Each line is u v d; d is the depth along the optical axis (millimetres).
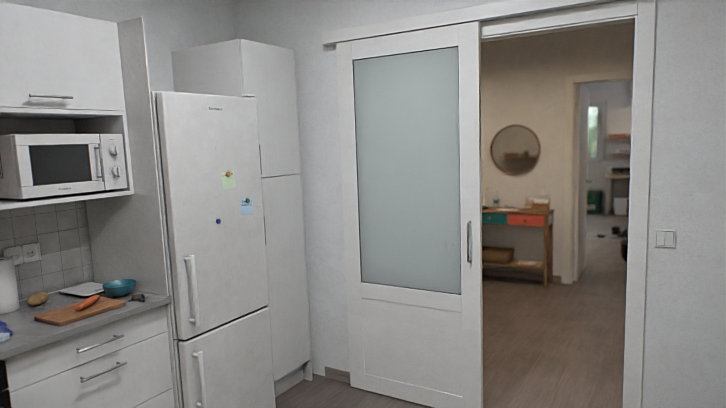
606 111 10248
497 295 5184
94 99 2274
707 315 2317
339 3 3081
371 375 3256
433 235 2911
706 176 2249
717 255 2267
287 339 3233
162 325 2434
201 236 2491
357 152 3097
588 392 3179
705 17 2176
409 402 3137
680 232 2328
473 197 2750
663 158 2324
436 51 2757
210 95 2507
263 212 3001
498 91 5620
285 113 3134
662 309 2408
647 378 2481
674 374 2418
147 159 2373
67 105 2175
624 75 4967
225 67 2883
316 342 3530
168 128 2307
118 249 2584
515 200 5684
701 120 2232
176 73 3094
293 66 3182
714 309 2300
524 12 2483
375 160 3040
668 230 2344
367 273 3177
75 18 2190
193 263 2380
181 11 3151
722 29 2152
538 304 4863
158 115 2308
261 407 2905
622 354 3704
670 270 2369
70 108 2186
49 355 1996
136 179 2434
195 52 2989
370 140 3040
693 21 2200
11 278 2268
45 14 2086
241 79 2838
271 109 3026
